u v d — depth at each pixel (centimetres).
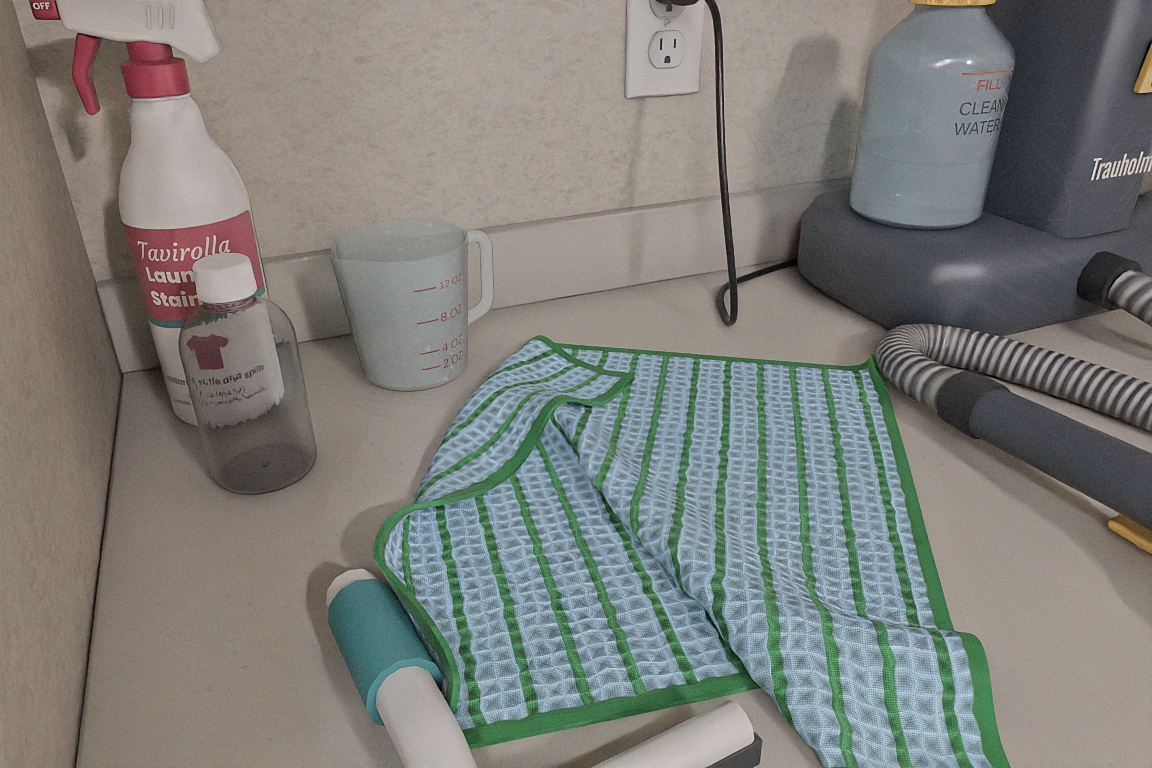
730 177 77.8
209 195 49.6
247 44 58.1
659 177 74.9
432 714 30.5
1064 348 64.6
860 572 42.2
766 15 72.2
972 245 62.1
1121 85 58.5
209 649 38.7
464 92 65.2
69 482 42.1
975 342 60.1
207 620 40.3
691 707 35.5
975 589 41.5
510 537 45.0
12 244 40.7
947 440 53.4
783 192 78.8
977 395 50.5
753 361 62.8
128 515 47.7
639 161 73.5
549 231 71.3
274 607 41.0
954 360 60.9
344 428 55.7
